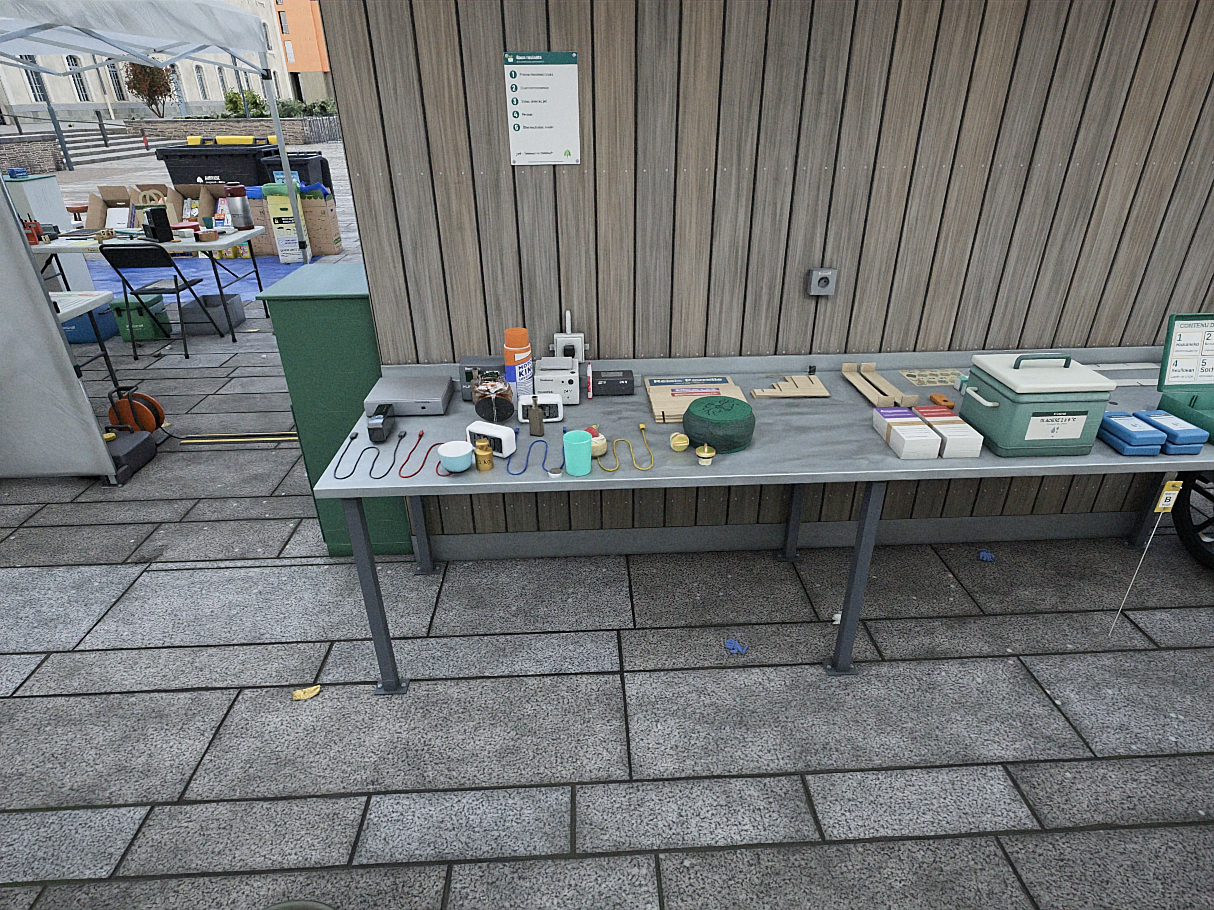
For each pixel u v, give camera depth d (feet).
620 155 6.890
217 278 16.530
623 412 7.036
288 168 17.741
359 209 7.010
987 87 6.761
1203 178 7.263
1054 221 7.399
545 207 7.086
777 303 7.674
